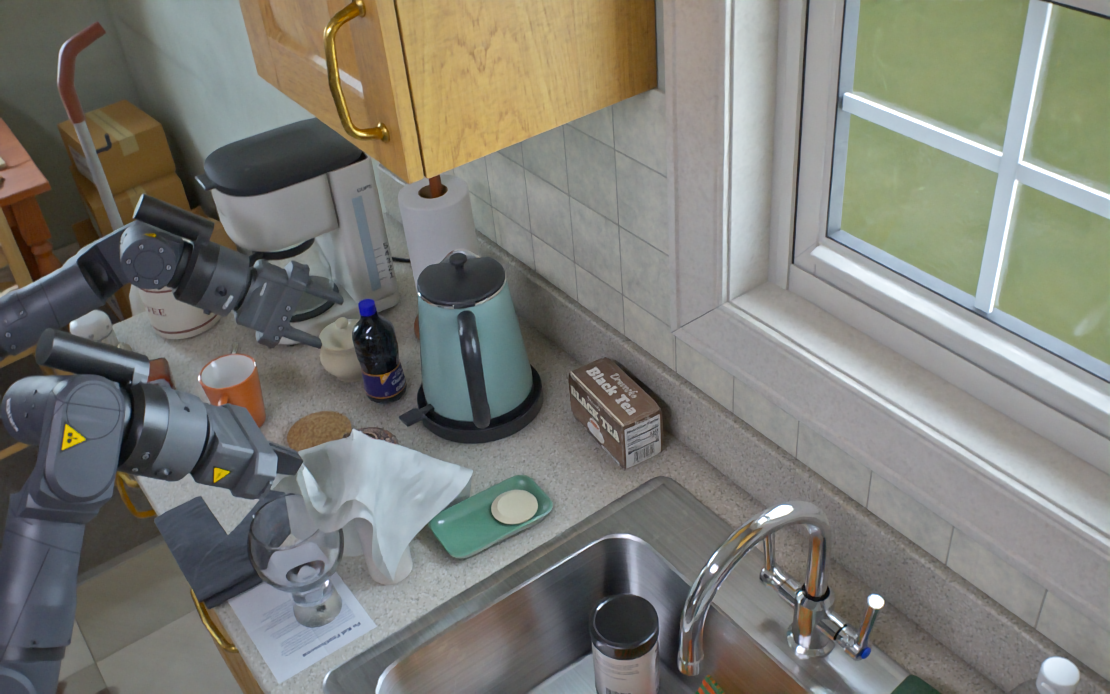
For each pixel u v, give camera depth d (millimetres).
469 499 1390
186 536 1396
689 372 1398
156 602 2511
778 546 1307
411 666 1234
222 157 1608
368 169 1618
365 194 1635
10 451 2639
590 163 1384
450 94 1055
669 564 1298
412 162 1067
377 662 1218
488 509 1390
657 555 1312
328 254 1774
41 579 924
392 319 1752
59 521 936
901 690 1096
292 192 1569
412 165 1069
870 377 1141
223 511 1434
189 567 1354
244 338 1745
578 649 1409
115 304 3354
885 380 1135
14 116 3336
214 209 3295
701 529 1336
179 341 1753
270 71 1287
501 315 1429
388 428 1540
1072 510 972
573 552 1325
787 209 1216
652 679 1332
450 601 1277
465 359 1358
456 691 1299
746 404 1320
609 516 1366
